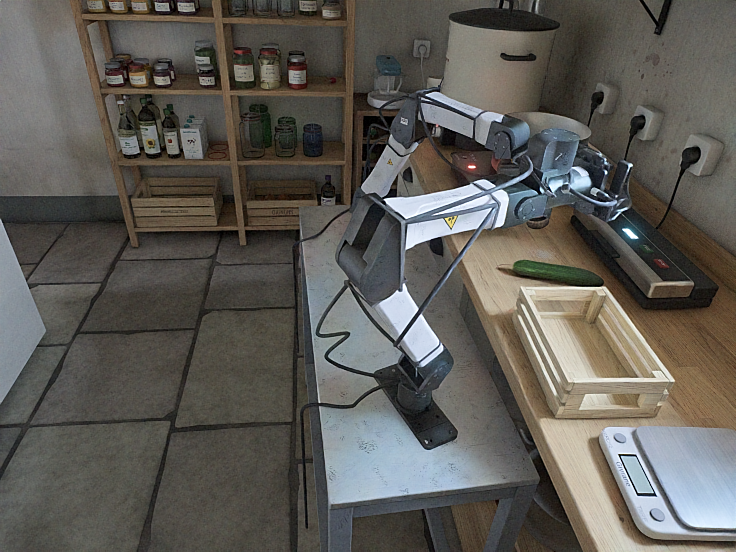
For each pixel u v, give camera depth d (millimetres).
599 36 1688
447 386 1013
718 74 1204
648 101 1453
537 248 1277
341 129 2888
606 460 771
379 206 706
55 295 2461
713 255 1208
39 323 2129
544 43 1599
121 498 1626
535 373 917
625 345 916
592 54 1732
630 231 1215
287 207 2927
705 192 1252
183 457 1757
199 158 2617
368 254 684
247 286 2584
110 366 2093
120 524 1557
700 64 1258
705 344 1001
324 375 1024
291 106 2788
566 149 758
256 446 1805
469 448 895
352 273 710
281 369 2119
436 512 1483
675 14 1339
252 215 2809
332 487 823
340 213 1504
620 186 822
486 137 1081
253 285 2594
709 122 1235
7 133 2717
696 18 1268
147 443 1796
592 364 924
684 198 1323
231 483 1685
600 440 786
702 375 930
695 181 1284
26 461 1720
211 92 2418
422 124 1209
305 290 1764
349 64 2408
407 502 833
